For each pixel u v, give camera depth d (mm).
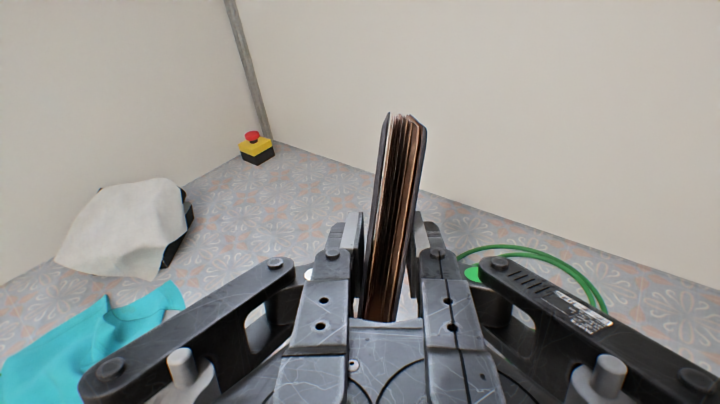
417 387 65
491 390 55
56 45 607
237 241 697
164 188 675
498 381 56
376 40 640
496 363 70
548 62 487
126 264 611
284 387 57
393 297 139
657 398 63
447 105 624
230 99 915
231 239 703
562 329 80
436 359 61
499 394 54
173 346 77
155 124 783
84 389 67
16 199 631
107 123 707
